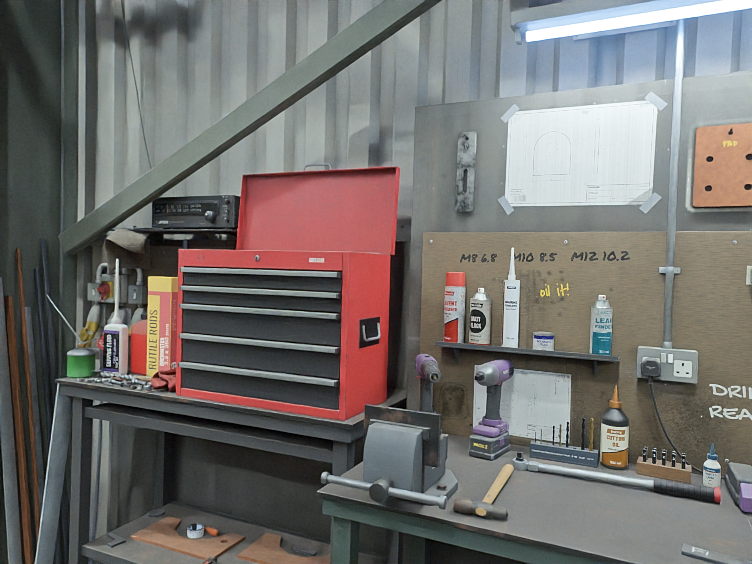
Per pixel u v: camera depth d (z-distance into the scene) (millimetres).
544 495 1450
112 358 2352
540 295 1817
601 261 1741
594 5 1615
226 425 2048
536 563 1223
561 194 1804
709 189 1638
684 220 1663
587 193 1772
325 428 1761
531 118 1841
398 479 1305
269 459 2478
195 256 1982
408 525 1346
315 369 1787
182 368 2016
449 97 2165
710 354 1625
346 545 1436
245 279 1897
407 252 2198
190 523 2468
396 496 1270
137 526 2433
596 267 1747
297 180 2231
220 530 2409
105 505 2962
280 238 2240
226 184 2668
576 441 1776
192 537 2337
